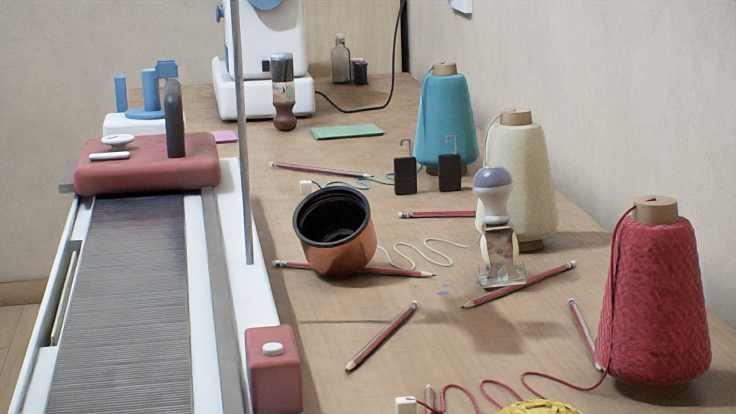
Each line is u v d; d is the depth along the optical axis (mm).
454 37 2461
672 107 1384
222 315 1085
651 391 1059
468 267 1428
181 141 1557
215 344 1047
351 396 1084
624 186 1555
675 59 1366
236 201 1515
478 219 1492
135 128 1844
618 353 1049
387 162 1970
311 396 1088
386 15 2920
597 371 1118
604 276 1379
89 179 1525
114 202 1518
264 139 2182
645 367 1038
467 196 1743
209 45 3714
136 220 1433
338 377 1127
